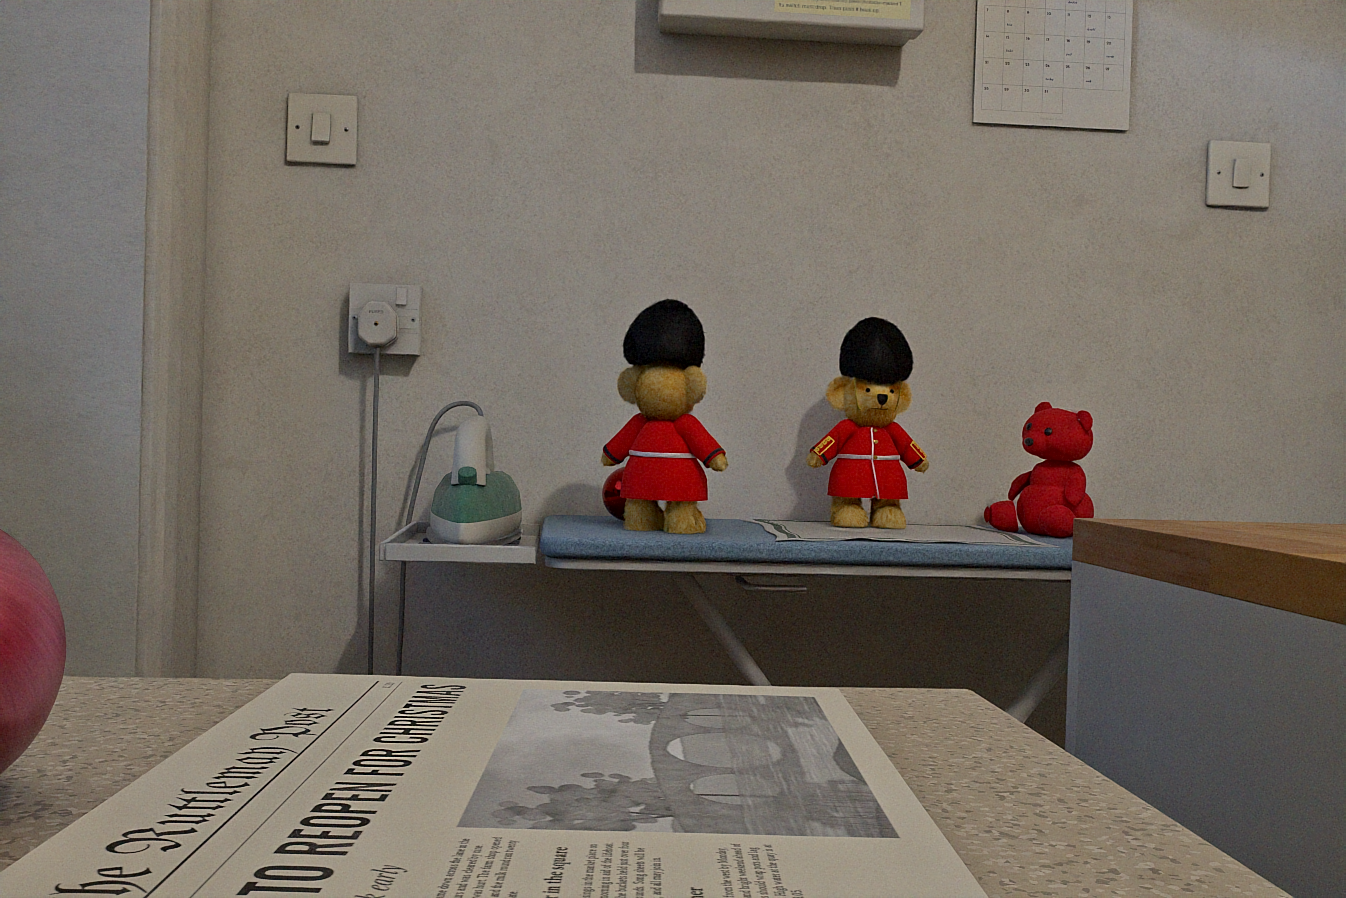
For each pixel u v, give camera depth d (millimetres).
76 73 1423
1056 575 1409
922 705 487
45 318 1426
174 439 1494
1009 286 1772
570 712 416
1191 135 1789
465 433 1458
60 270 1426
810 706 436
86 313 1429
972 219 1766
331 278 1696
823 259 1750
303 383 1696
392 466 1708
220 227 1682
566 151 1718
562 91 1715
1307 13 1799
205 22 1648
